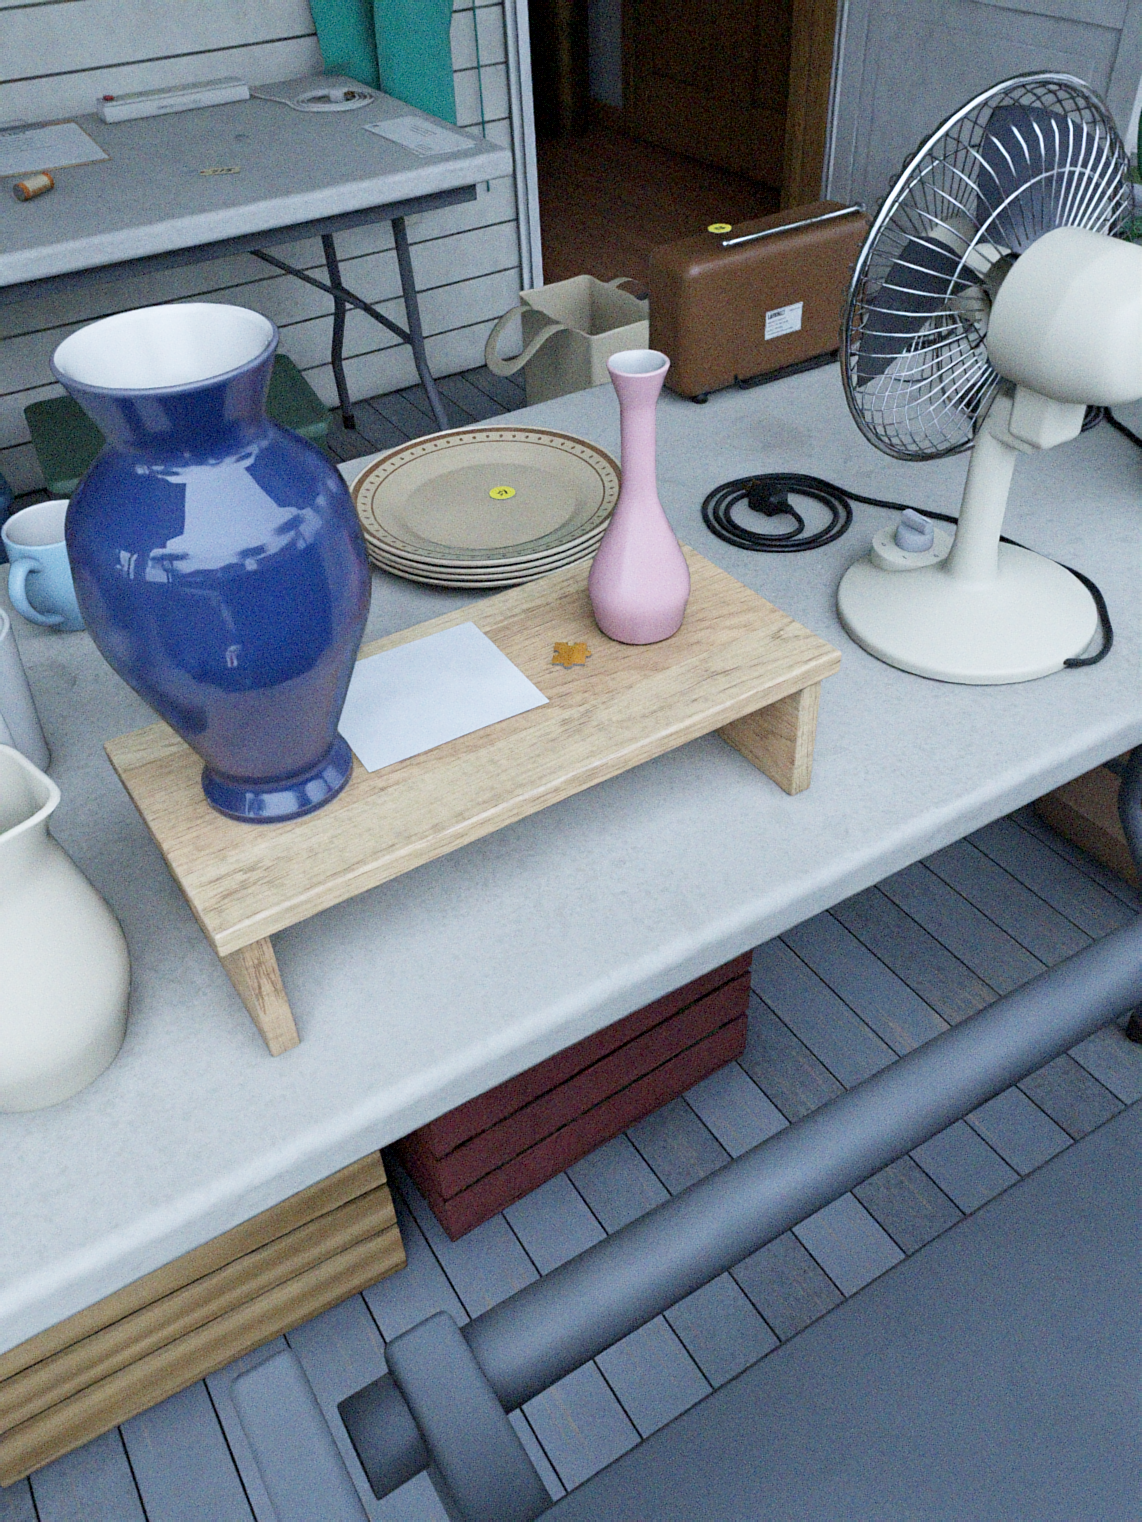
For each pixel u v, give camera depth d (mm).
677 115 4605
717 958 822
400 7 2546
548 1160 1462
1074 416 897
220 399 560
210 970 798
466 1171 1369
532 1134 1409
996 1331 327
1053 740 933
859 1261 1405
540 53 4784
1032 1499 288
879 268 3459
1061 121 871
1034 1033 478
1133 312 794
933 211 3224
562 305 2793
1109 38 2656
